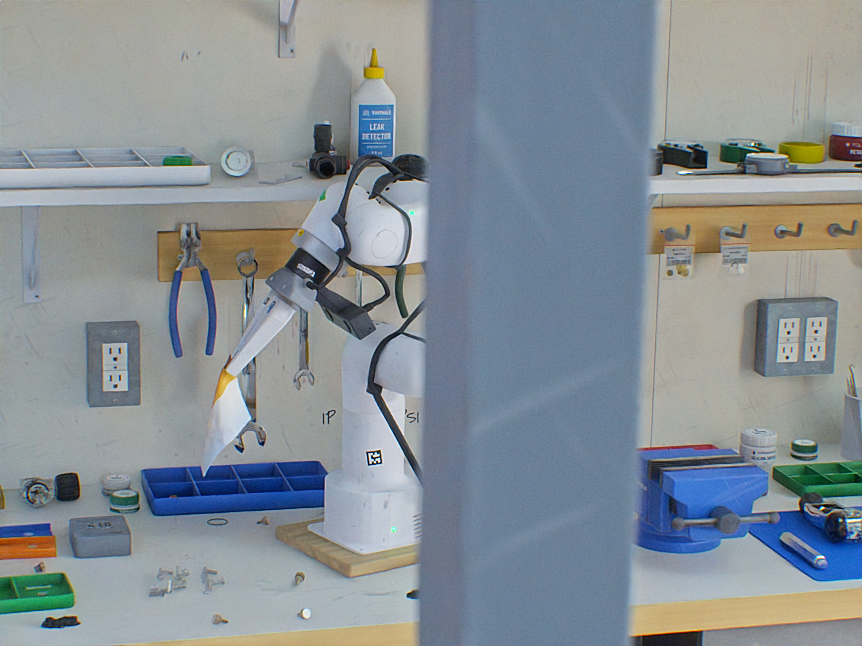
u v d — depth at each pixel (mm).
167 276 2830
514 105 408
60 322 2823
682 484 2517
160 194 2581
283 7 2810
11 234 2779
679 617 2456
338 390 2953
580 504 431
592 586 435
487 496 424
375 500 2554
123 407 2872
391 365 2486
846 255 3128
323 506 2793
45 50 2740
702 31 2987
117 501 2740
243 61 2815
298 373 2865
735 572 2562
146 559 2562
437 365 440
